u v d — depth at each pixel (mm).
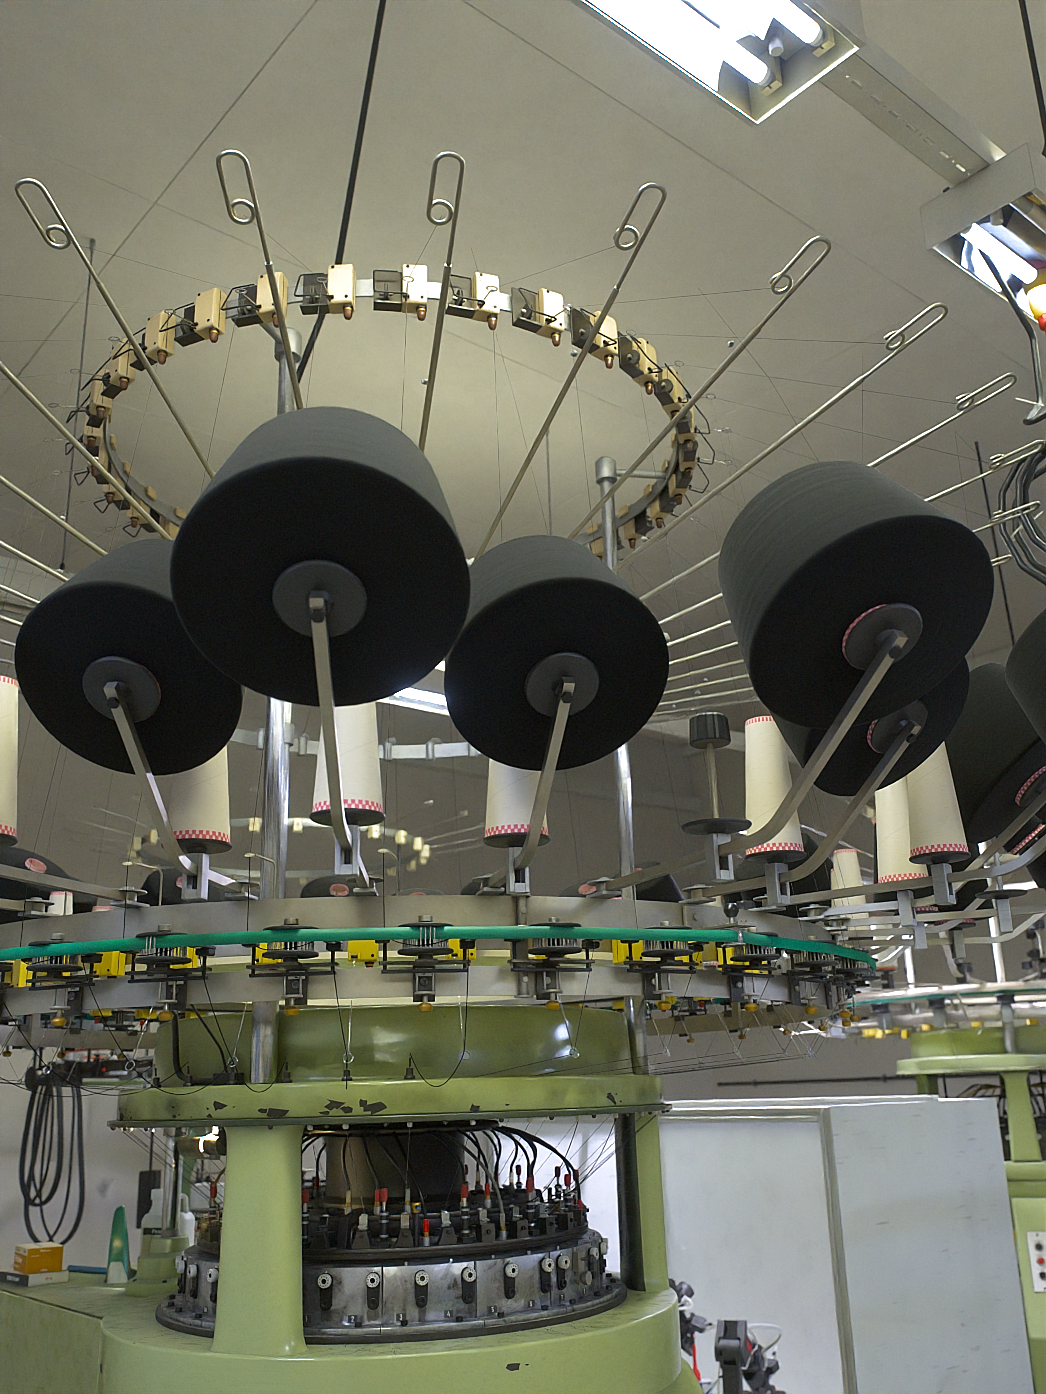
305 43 3442
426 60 3513
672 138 3831
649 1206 2127
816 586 1103
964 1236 3556
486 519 6337
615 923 1580
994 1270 3609
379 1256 1787
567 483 5988
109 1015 2429
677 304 4646
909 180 4039
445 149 3848
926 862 1611
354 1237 1885
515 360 4971
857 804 1458
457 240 4261
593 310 4667
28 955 1508
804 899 1707
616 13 1721
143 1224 2735
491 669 1239
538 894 9304
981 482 6101
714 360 5012
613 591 1218
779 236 4289
